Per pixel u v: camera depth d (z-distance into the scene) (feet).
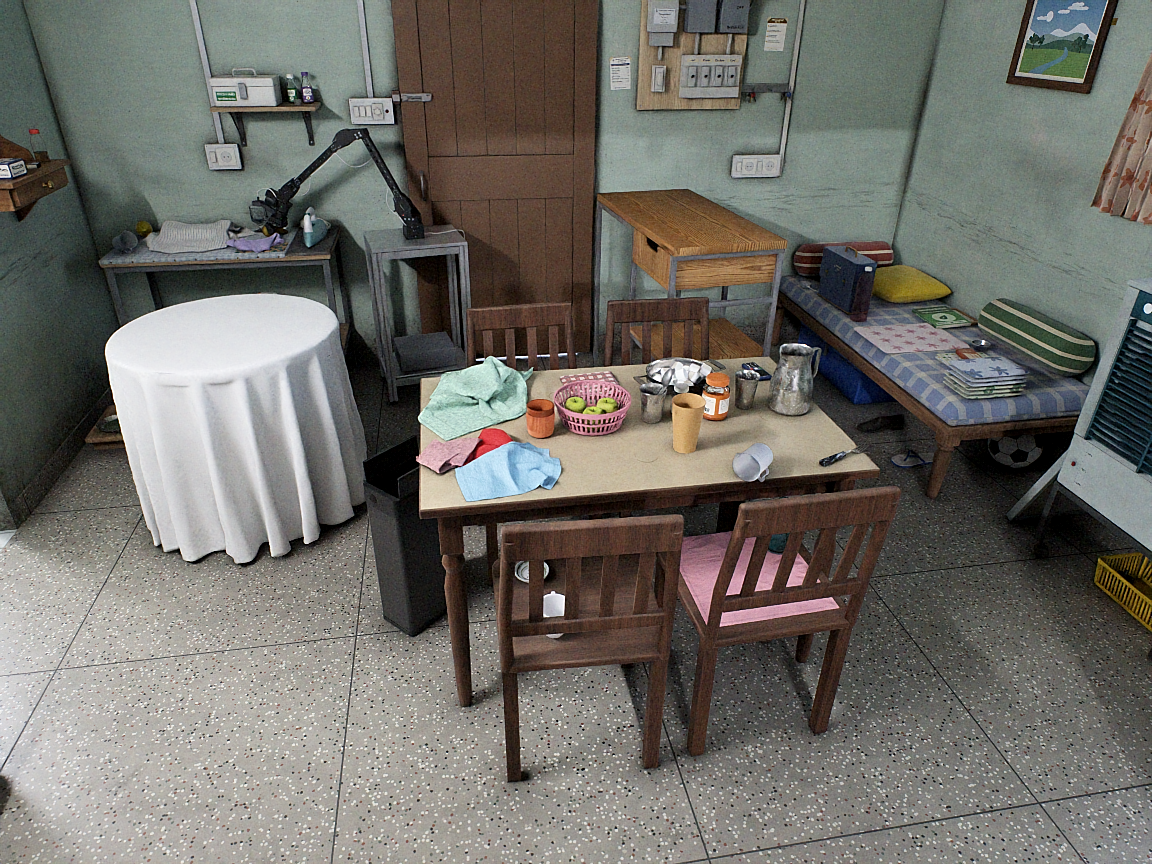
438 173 12.706
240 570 9.018
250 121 11.993
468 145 12.601
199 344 8.618
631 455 6.677
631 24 12.259
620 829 6.212
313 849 6.040
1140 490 7.826
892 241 14.913
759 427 7.149
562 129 12.733
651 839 6.140
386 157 12.588
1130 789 6.578
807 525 5.443
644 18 12.186
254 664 7.732
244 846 6.056
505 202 13.151
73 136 11.678
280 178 12.464
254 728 7.047
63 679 7.537
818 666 7.781
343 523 9.858
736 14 12.179
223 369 8.042
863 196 14.354
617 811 6.352
